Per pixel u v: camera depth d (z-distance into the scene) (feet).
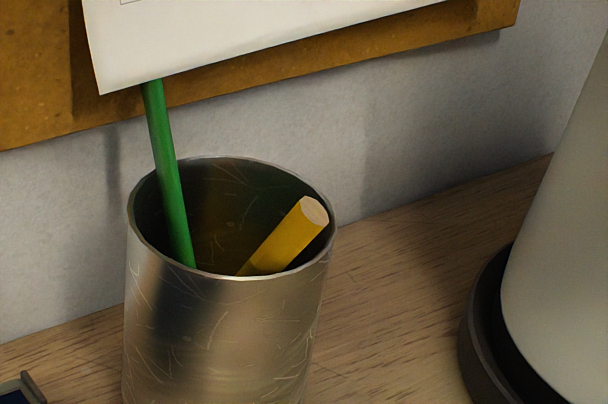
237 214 1.416
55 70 1.266
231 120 1.551
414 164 1.881
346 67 1.640
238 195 1.400
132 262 1.253
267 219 1.409
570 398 1.375
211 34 1.301
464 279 1.742
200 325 1.218
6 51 1.208
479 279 1.624
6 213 1.386
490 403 1.456
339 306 1.647
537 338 1.407
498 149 2.021
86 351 1.493
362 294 1.678
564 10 1.915
